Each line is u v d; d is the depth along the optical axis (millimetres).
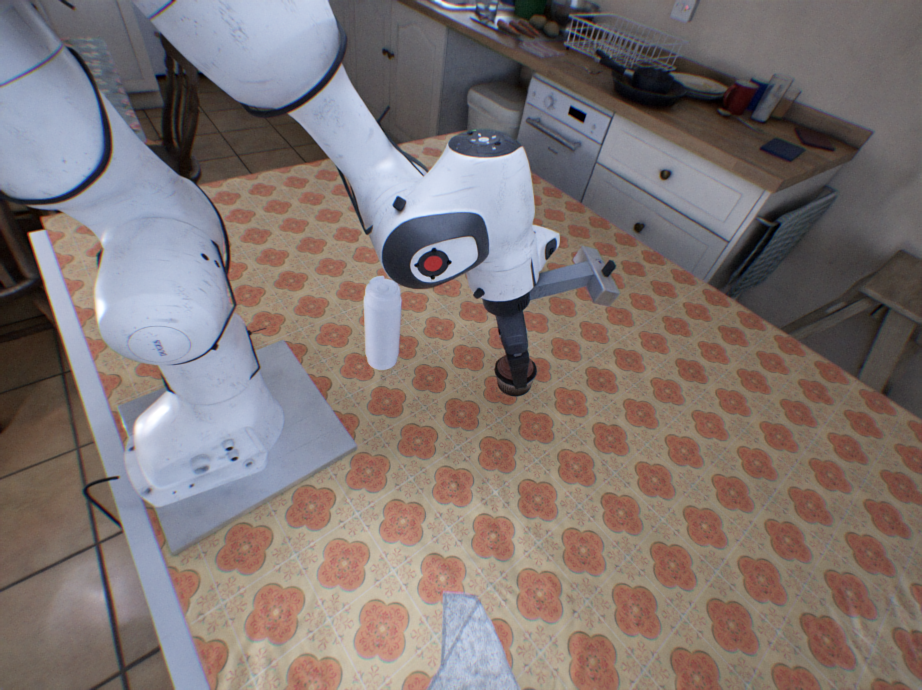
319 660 543
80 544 1222
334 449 718
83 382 762
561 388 884
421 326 951
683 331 1050
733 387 946
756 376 978
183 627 550
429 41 2331
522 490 726
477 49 2367
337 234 1136
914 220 1515
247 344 589
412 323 954
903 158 1484
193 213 474
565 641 589
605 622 611
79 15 2532
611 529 701
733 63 1772
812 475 819
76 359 791
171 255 416
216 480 651
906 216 1528
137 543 606
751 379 969
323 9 302
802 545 723
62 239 993
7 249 1336
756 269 1595
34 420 1443
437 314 983
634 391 903
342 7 2893
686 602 642
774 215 1514
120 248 414
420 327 949
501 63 2512
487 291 521
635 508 730
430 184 426
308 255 1064
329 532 645
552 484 740
